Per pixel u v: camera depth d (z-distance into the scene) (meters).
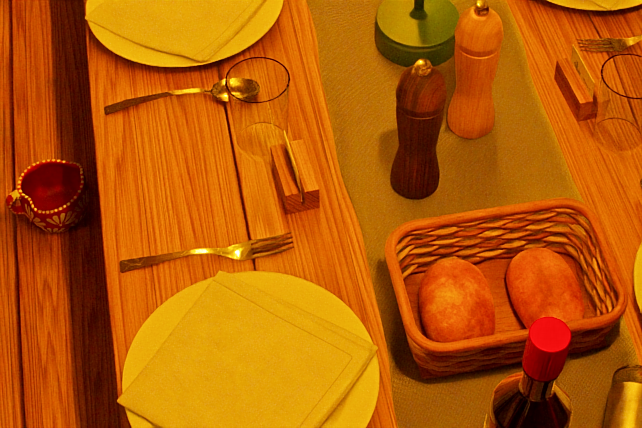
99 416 1.626
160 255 1.406
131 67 1.610
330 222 1.443
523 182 1.474
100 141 1.530
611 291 1.298
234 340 1.315
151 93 1.580
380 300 1.372
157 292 1.385
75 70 2.035
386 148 1.512
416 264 1.379
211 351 1.306
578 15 1.660
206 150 1.517
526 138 1.518
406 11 1.603
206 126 1.542
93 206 1.852
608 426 1.219
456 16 1.602
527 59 1.607
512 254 1.393
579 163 1.494
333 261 1.408
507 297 1.365
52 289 1.757
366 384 1.284
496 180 1.477
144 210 1.460
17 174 1.895
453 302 1.304
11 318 1.726
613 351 1.323
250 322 1.329
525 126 1.531
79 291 1.754
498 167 1.490
